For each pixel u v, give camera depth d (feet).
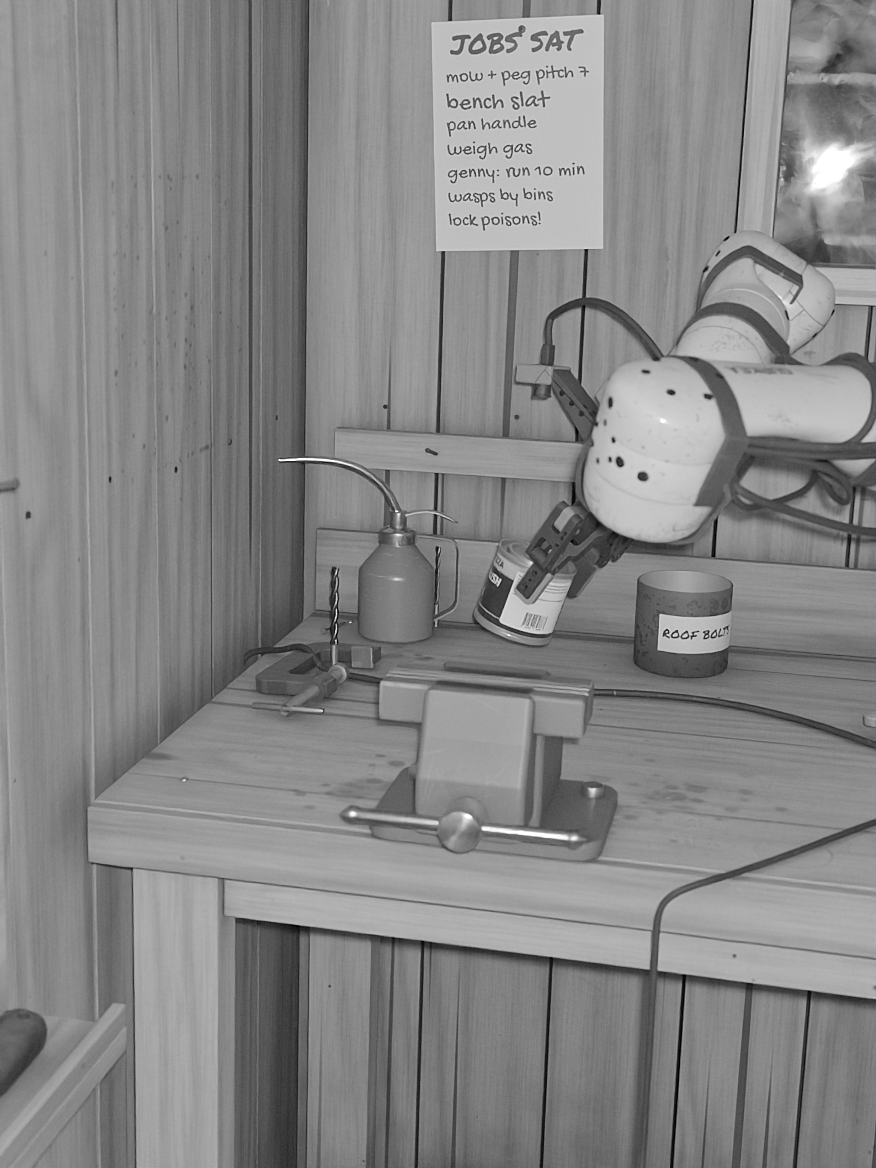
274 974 6.123
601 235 5.526
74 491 4.106
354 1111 6.223
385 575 5.561
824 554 5.624
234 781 4.334
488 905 3.975
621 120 5.442
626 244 5.528
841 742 4.775
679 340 4.136
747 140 5.354
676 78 5.377
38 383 3.868
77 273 4.026
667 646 5.316
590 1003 6.178
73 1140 4.436
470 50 5.483
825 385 3.665
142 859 4.147
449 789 3.740
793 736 4.813
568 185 5.513
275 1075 6.245
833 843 4.053
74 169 3.967
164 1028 4.436
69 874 4.264
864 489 5.547
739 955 4.081
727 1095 6.149
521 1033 6.271
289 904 4.314
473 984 6.268
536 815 3.945
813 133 7.329
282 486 5.739
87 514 4.190
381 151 5.634
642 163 5.459
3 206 3.639
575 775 4.450
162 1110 4.495
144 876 4.345
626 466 3.541
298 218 5.677
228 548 5.255
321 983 6.131
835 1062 6.028
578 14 5.401
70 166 3.945
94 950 4.473
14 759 3.903
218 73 4.844
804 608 5.621
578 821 4.012
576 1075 6.257
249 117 5.131
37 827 4.056
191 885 4.322
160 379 4.583
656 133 5.428
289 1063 6.421
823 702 5.131
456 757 3.745
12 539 3.802
